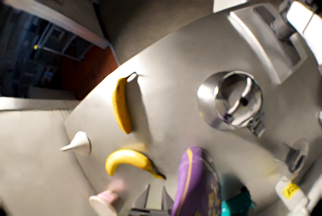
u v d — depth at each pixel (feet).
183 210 0.241
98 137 1.073
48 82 6.917
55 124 1.201
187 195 0.302
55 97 3.976
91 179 1.147
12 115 0.565
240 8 0.652
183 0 3.670
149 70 0.912
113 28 4.684
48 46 4.294
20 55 3.665
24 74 4.139
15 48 2.874
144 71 0.925
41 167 0.709
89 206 0.932
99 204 0.820
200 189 0.352
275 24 0.433
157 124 0.888
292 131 0.512
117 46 4.545
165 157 0.866
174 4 3.793
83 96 5.137
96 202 0.833
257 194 0.581
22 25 2.216
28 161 0.579
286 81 0.549
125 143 0.973
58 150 1.064
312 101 0.387
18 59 3.635
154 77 0.899
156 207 0.883
